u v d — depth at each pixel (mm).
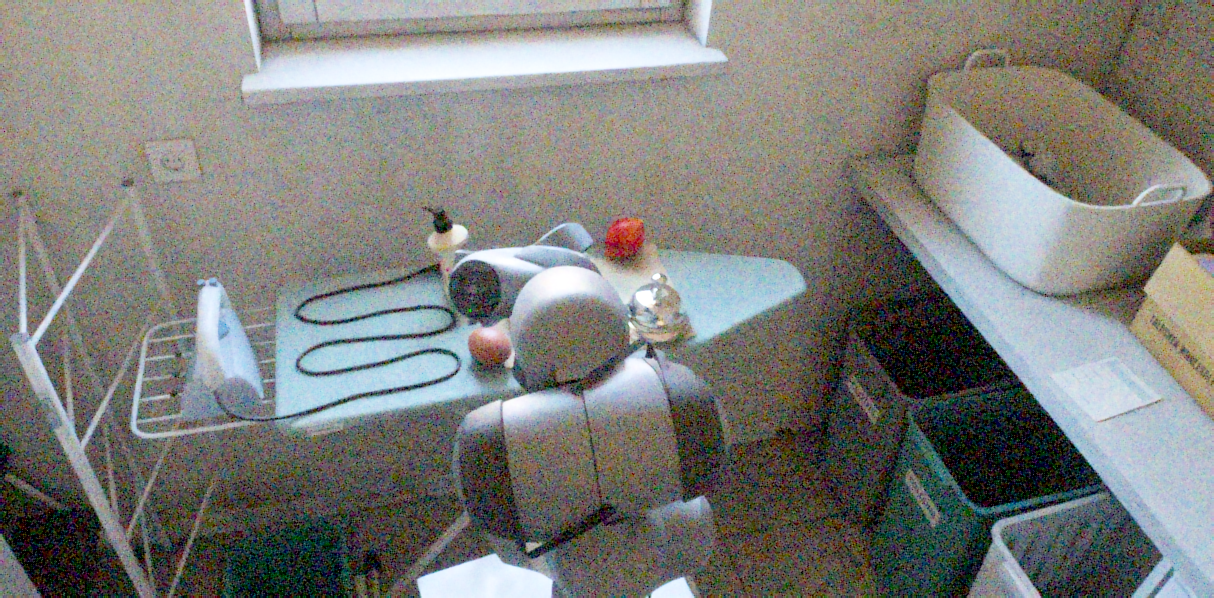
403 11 1575
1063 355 1453
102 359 1751
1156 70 1830
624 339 721
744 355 2247
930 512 1845
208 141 1526
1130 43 1888
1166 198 1618
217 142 1531
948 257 1651
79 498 1970
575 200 1802
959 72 1800
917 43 1777
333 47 1566
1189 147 1774
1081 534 1779
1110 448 1297
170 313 1650
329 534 1906
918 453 1820
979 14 1771
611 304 723
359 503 2198
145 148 1494
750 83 1734
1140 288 1609
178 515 2084
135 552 2046
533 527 662
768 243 2020
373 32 1607
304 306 1481
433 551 1870
